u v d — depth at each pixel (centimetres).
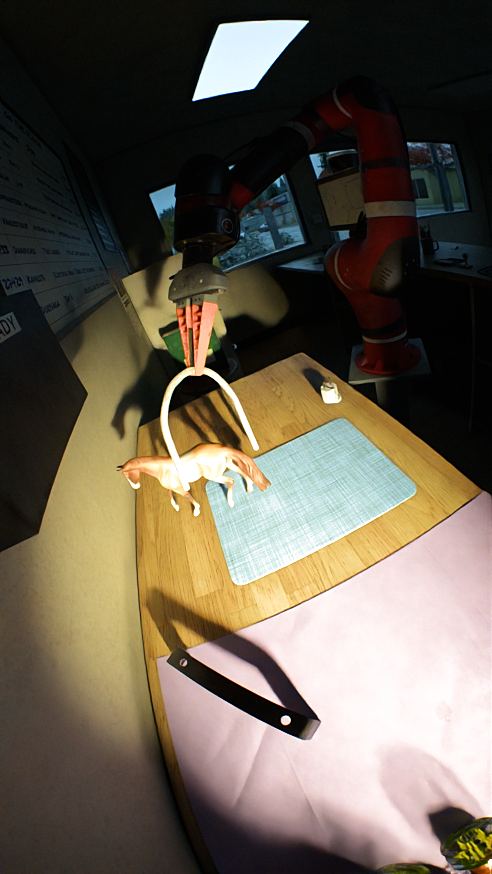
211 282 42.5
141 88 124.2
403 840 9.8
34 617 22.6
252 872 9.1
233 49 102.8
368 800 15.6
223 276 43.5
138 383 119.7
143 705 29.0
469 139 303.0
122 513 56.7
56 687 19.2
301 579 40.9
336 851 10.7
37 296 51.8
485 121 253.9
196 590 44.0
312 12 69.1
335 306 261.7
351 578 38.6
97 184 223.1
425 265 141.2
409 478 48.3
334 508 48.6
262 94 196.3
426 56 116.6
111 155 225.2
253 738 24.8
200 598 42.7
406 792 15.0
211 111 209.7
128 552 51.1
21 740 11.2
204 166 38.9
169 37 75.0
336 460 56.7
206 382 166.5
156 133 219.2
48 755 12.2
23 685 15.8
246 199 55.4
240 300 352.1
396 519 43.4
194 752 24.1
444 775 15.1
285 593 39.9
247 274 339.5
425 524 40.9
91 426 60.0
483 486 136.6
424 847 8.0
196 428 81.3
